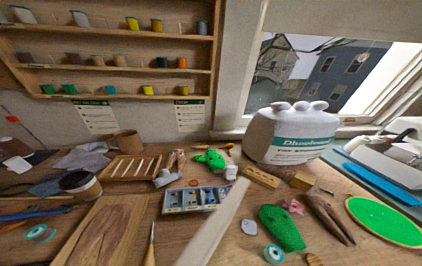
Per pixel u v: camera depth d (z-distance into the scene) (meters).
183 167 0.500
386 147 0.520
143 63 0.451
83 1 0.346
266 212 0.336
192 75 0.493
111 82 0.478
